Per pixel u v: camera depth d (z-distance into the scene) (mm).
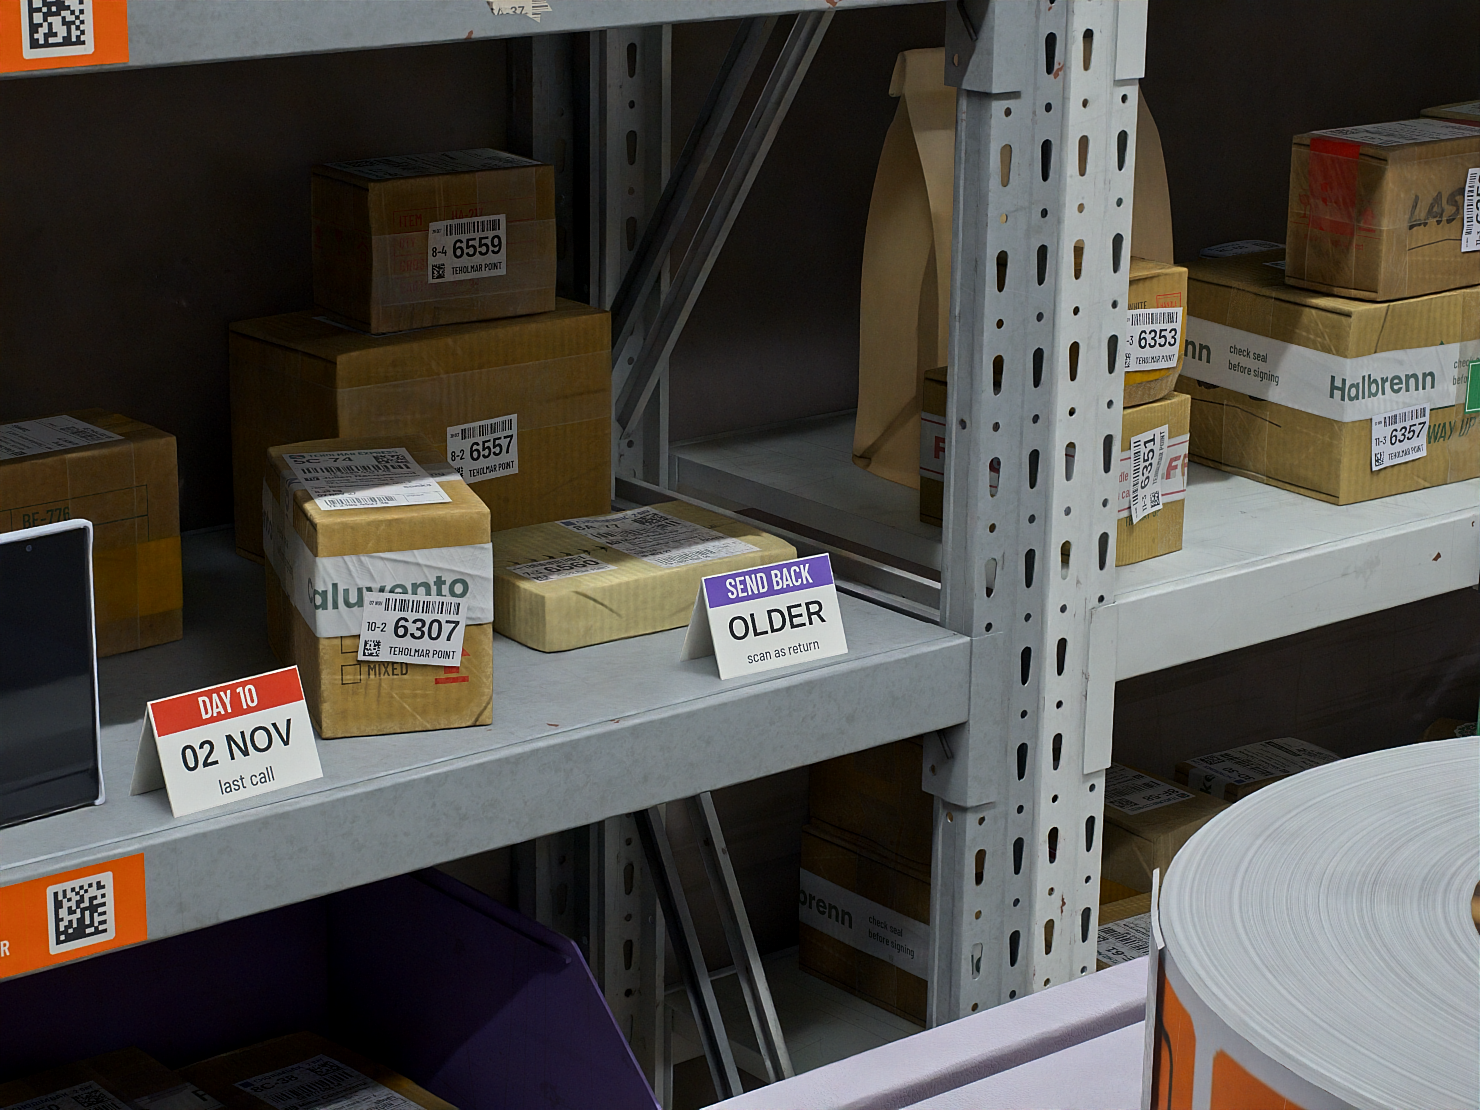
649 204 2392
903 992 2528
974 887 2055
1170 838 2583
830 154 2530
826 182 2534
